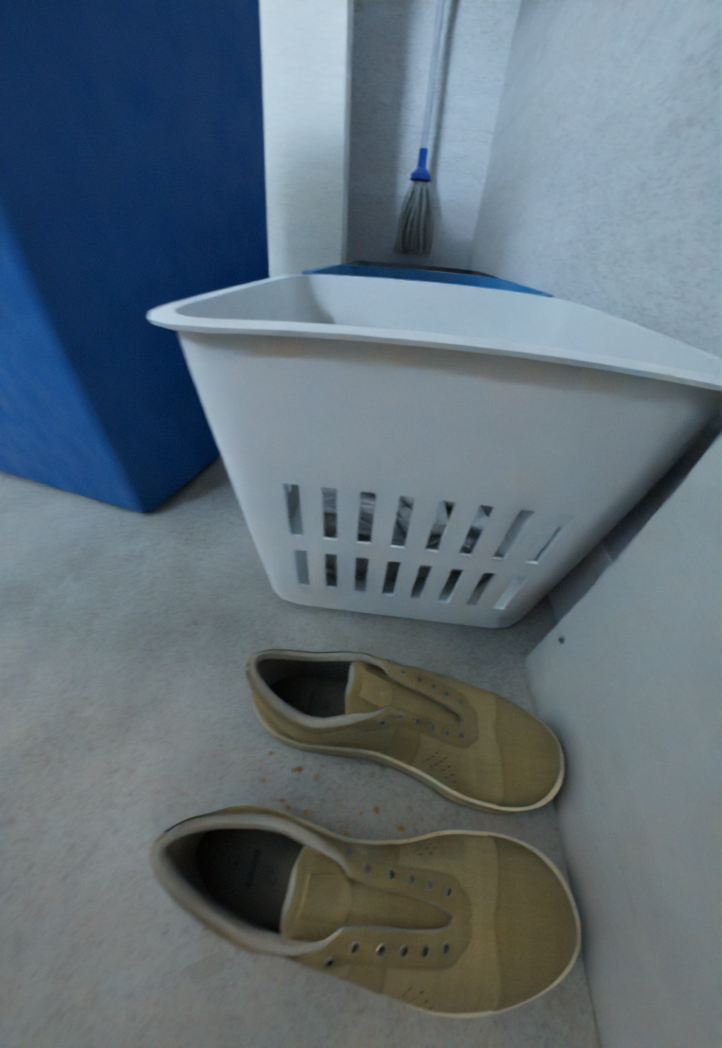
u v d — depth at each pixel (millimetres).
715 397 159
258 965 180
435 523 325
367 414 195
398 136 944
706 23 225
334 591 350
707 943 120
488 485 223
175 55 288
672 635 172
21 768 246
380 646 354
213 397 202
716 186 213
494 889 176
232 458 239
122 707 291
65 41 213
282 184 905
